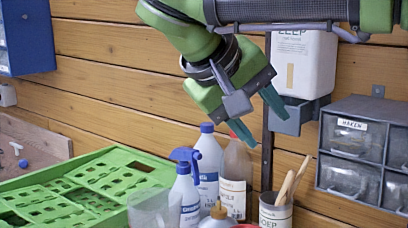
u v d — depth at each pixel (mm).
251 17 411
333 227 989
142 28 1259
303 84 849
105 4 1343
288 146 1020
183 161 1011
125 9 1288
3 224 966
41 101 1742
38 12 1518
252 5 403
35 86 1746
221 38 483
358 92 881
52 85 1660
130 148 1366
